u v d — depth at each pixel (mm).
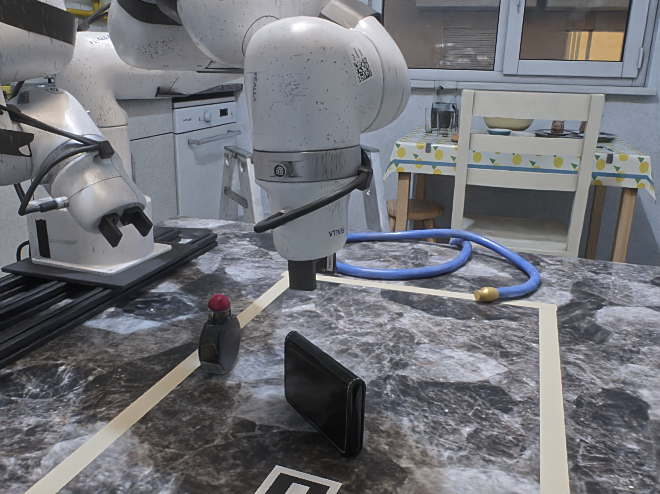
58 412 503
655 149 2590
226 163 1840
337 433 458
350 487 423
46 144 580
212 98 2771
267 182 416
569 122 2650
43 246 770
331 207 424
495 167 2132
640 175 2017
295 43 383
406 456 458
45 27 556
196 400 526
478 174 1945
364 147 1873
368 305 741
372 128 448
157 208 2413
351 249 962
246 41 444
